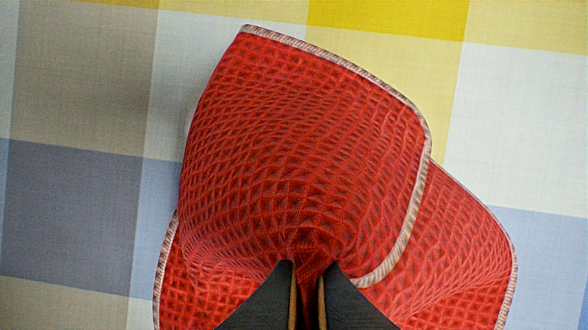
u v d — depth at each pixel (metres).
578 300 0.185
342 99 0.170
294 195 0.103
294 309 0.076
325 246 0.088
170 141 0.197
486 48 0.181
